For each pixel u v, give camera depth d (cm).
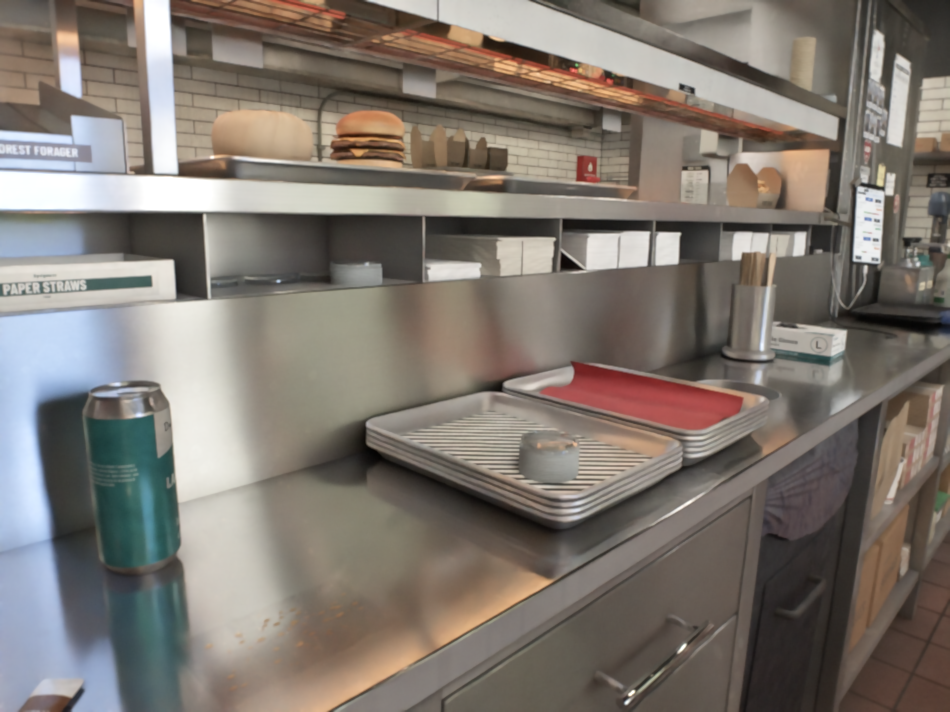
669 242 134.9
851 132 201.9
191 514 67.4
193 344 68.6
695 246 153.8
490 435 86.3
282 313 75.3
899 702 169.8
